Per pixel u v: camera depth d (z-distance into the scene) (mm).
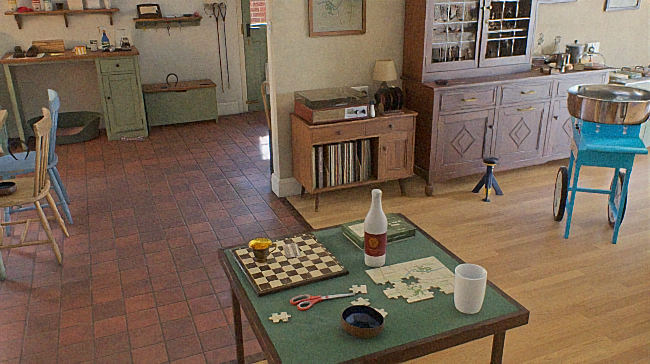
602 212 4068
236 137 5921
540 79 4412
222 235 3779
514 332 2762
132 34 6107
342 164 4108
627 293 3078
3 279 3271
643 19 5289
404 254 2046
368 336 1555
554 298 3037
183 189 4562
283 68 4050
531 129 4563
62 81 5994
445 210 4126
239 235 3777
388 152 4168
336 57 4185
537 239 3682
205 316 2911
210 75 6593
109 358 2610
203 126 6336
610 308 2946
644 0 5212
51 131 3719
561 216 3785
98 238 3757
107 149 5574
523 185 4572
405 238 2149
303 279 1864
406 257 2025
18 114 5425
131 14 6036
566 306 2966
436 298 1776
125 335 2770
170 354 2631
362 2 4101
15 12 5456
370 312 1656
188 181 4729
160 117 6159
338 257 2029
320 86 4214
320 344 1567
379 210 1895
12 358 2619
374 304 1748
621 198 3500
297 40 4020
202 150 5516
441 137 4224
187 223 3961
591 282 3185
